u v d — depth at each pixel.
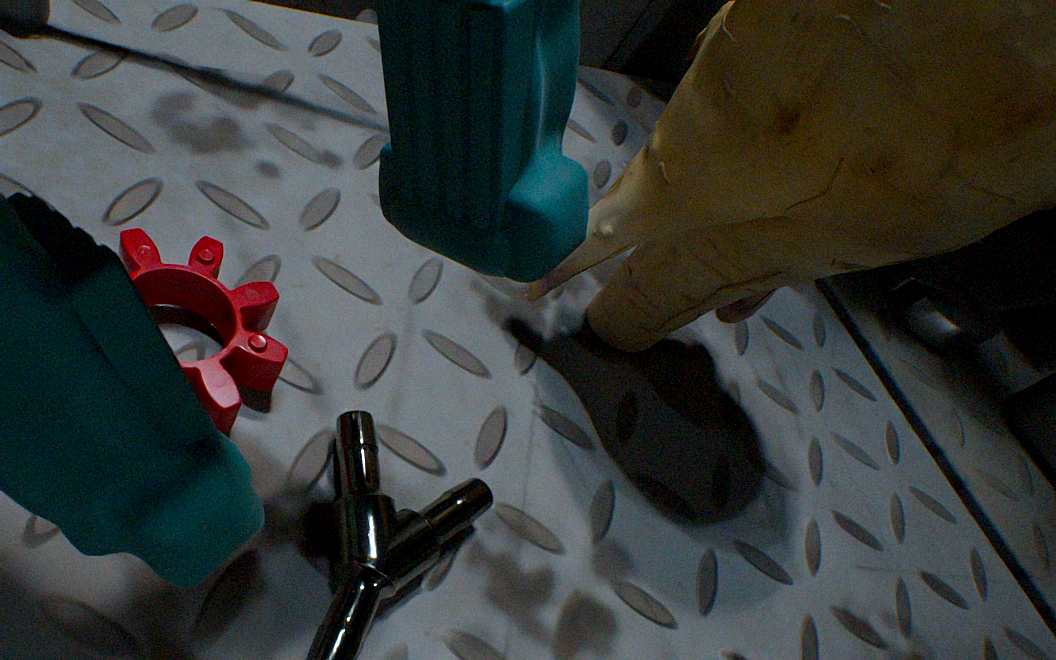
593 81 0.311
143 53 0.206
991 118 0.114
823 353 0.277
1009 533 0.267
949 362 0.316
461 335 0.201
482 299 0.212
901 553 0.234
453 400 0.188
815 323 0.286
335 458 0.165
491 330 0.207
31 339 0.054
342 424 0.157
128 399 0.063
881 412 0.273
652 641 0.176
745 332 0.261
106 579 0.133
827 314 0.293
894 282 0.317
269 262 0.186
